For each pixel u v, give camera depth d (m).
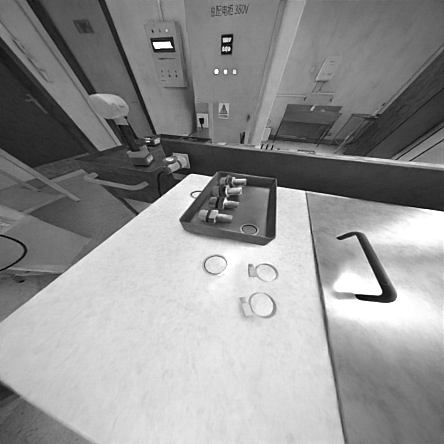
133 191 0.689
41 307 0.142
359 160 0.350
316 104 3.206
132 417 0.096
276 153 0.385
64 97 1.716
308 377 0.111
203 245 0.205
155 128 2.001
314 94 3.069
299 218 0.256
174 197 0.297
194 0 0.866
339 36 2.366
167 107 1.698
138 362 0.115
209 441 0.090
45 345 0.121
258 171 0.456
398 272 0.176
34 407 0.572
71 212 1.480
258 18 0.861
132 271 0.173
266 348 0.123
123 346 0.122
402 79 2.580
